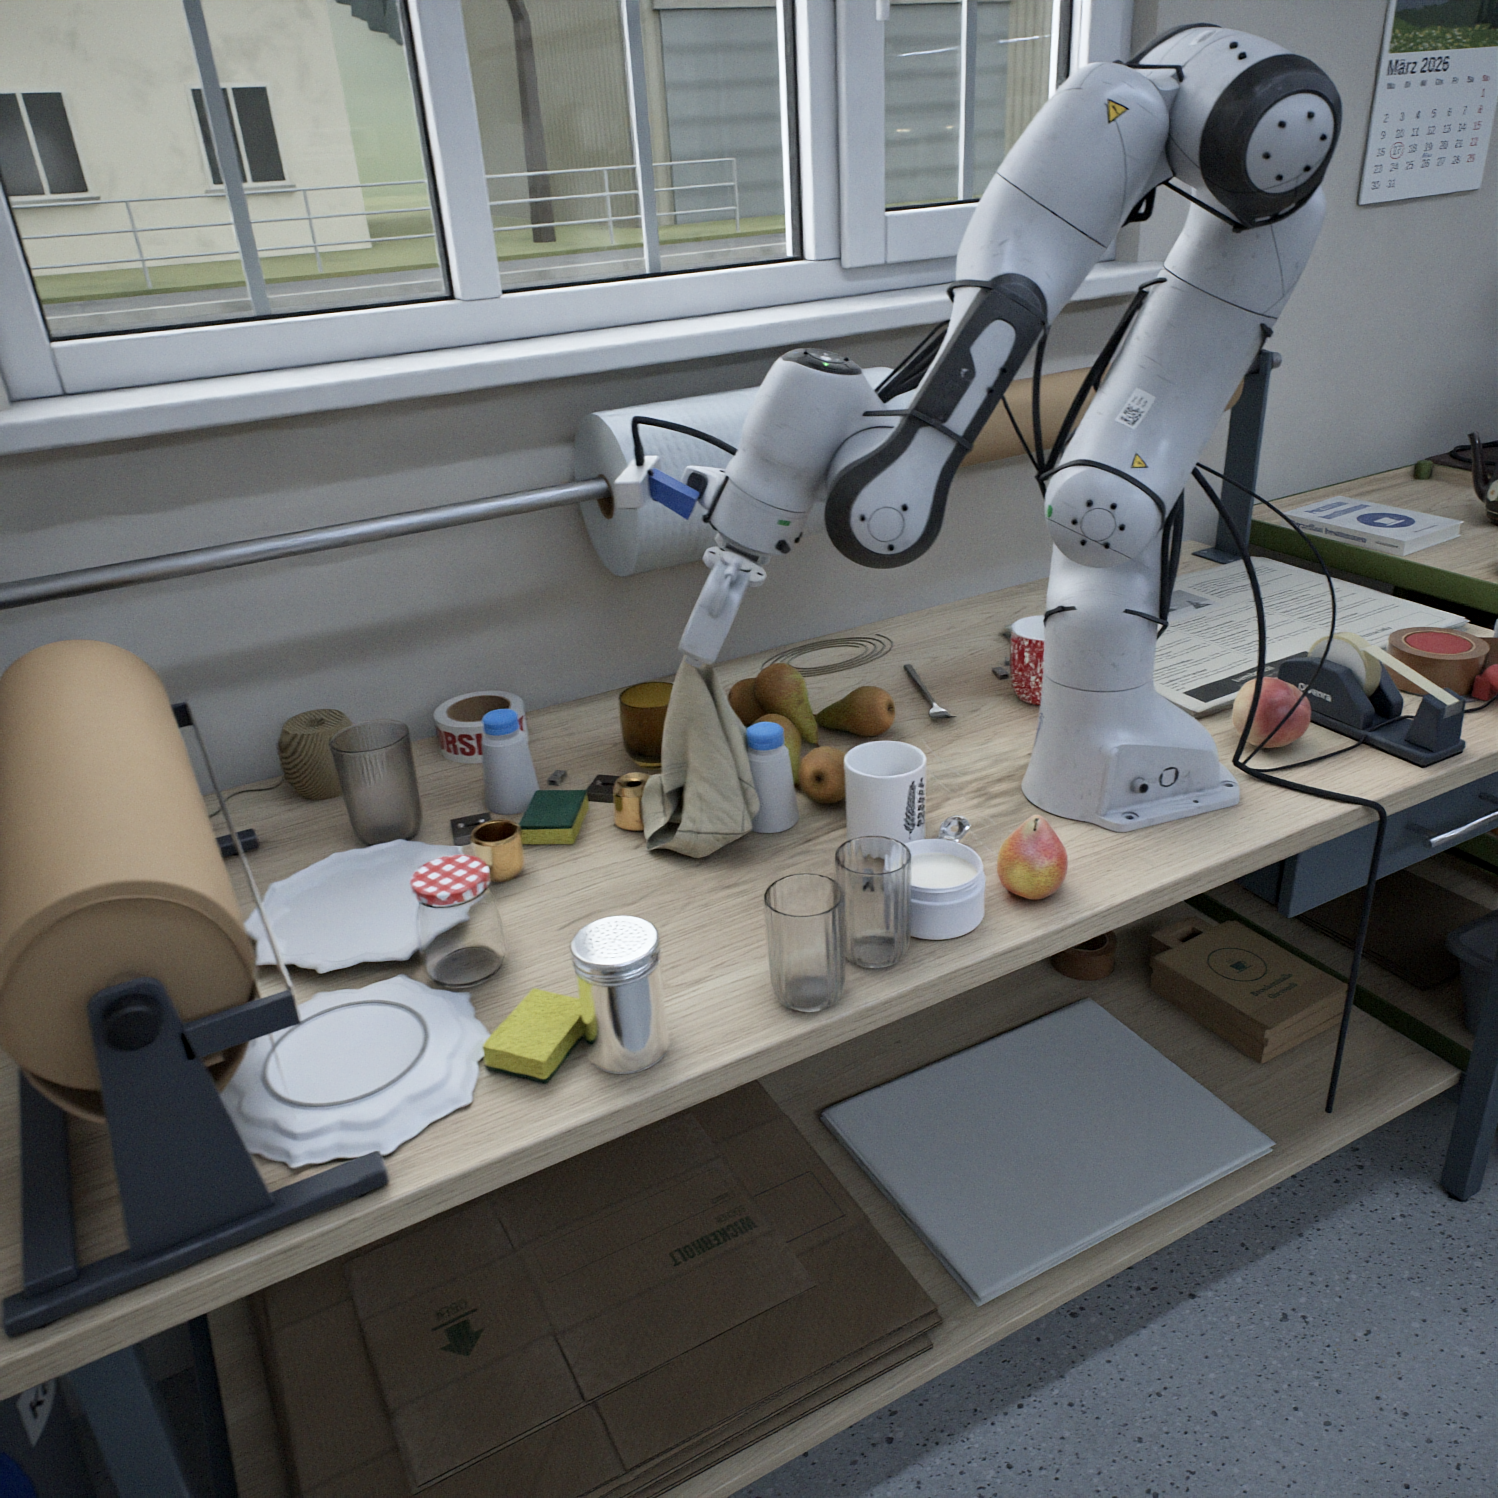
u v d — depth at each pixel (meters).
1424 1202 1.918
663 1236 1.574
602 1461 1.324
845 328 1.587
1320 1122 1.773
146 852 0.809
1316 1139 1.745
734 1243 1.558
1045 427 1.687
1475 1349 1.696
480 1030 1.040
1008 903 1.174
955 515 1.883
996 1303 1.533
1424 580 1.810
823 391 1.077
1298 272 1.066
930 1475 1.576
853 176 1.628
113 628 1.377
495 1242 1.582
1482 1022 1.788
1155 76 1.001
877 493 1.033
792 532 1.153
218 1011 0.830
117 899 0.770
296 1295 1.538
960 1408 1.654
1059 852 1.153
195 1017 0.823
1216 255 1.054
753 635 1.786
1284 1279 1.807
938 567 1.904
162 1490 0.932
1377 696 1.444
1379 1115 1.780
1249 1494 1.537
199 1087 0.806
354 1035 1.028
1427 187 2.098
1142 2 1.752
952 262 1.772
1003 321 0.993
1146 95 0.959
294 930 1.188
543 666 1.644
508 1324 1.472
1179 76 0.980
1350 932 2.264
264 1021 0.811
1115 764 1.265
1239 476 1.971
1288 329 2.077
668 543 1.435
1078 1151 1.731
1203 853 1.234
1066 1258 1.584
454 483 1.499
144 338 1.331
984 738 1.488
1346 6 1.887
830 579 1.815
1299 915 2.327
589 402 1.543
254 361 1.388
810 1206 1.615
